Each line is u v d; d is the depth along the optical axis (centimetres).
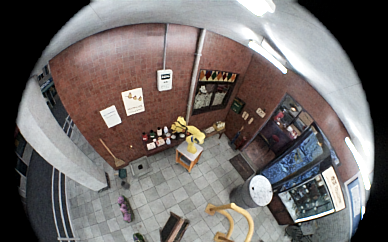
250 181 177.5
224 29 64.2
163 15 36.6
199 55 117.9
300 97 120.0
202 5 19.8
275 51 63.9
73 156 95.4
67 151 81.7
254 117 237.1
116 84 97.6
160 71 114.0
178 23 65.5
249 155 326.4
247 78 203.9
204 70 154.1
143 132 184.6
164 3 16.8
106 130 137.3
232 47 127.9
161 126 210.4
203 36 91.8
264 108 204.2
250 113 242.6
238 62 164.2
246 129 275.8
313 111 106.0
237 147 312.9
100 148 151.8
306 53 20.0
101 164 223.0
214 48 120.9
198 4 19.0
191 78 155.6
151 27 60.3
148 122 182.7
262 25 23.2
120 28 42.2
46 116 35.2
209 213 208.6
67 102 60.5
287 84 131.7
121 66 83.4
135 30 54.5
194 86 173.0
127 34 53.8
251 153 333.2
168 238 96.4
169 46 93.7
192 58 124.2
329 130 83.9
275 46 47.9
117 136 161.1
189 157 205.1
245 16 21.1
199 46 105.4
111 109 118.9
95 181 150.9
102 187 178.7
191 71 143.9
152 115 175.8
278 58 89.2
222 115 306.3
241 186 207.0
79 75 52.6
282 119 542.3
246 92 226.3
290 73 113.7
